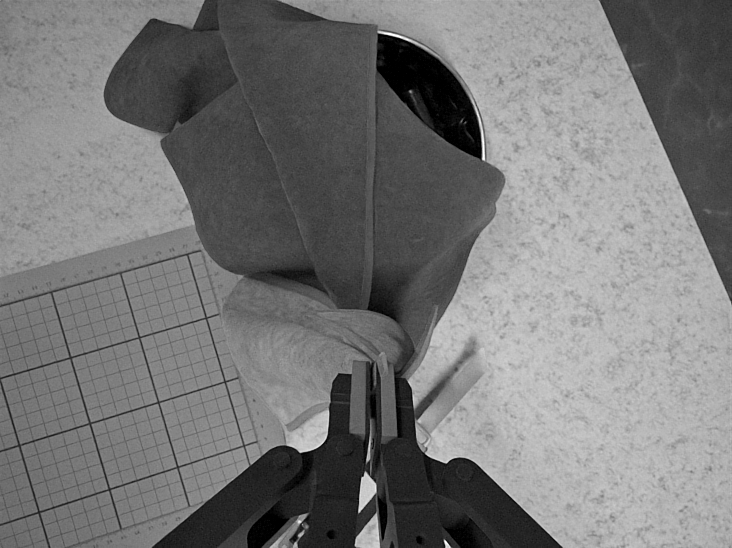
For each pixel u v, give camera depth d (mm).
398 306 386
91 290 371
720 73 350
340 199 326
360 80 326
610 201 419
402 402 179
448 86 353
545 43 418
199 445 375
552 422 407
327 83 321
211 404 377
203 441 375
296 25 325
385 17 404
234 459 377
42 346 366
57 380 366
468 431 400
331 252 317
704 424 421
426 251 327
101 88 379
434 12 408
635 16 396
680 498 417
